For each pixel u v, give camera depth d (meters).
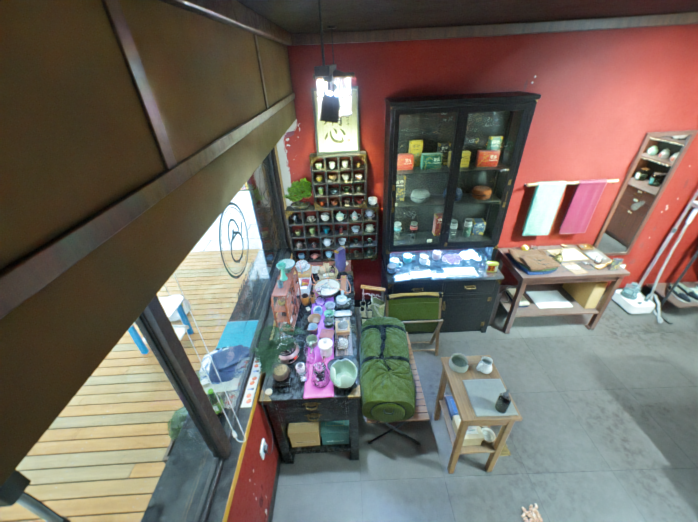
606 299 3.004
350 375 1.860
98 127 0.481
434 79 2.393
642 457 2.223
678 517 1.941
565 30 2.216
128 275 0.529
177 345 1.098
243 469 1.533
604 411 2.509
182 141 0.725
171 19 0.707
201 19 0.862
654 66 2.397
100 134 0.484
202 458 1.505
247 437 1.606
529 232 3.055
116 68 0.526
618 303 3.522
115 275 0.500
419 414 2.108
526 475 2.147
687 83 2.470
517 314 3.119
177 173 0.675
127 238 0.530
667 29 2.272
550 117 2.572
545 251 3.168
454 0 1.223
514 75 2.397
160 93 0.648
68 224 0.421
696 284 3.481
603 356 2.957
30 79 0.382
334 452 2.314
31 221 0.373
